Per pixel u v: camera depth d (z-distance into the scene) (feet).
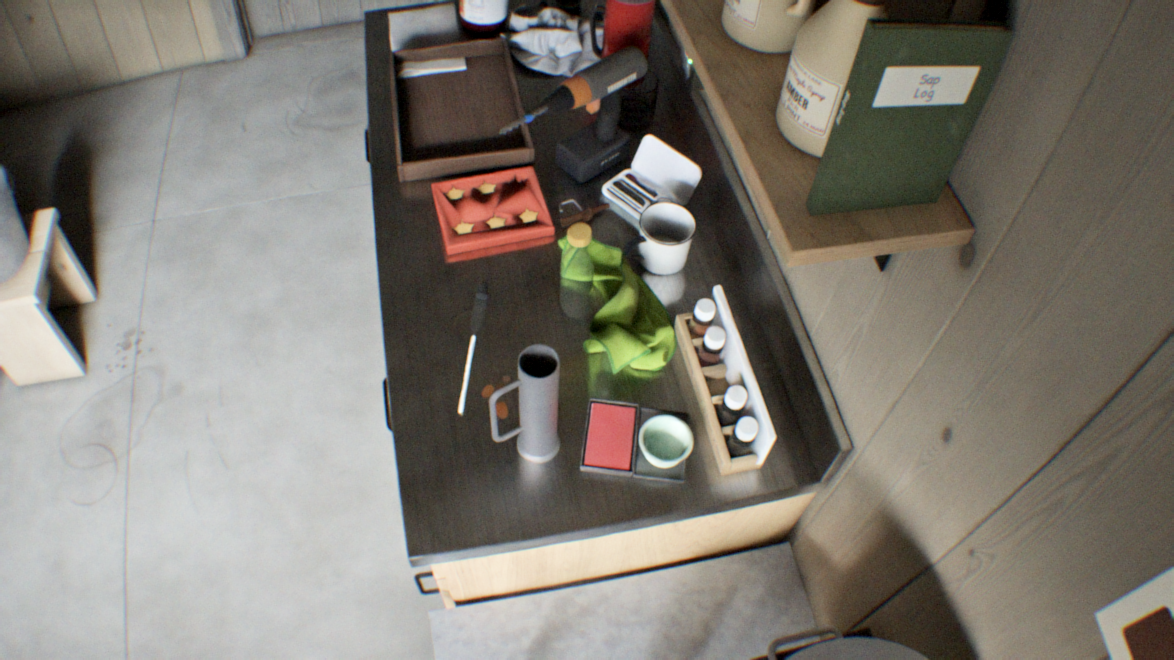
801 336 3.871
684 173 4.678
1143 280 1.743
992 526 2.537
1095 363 1.968
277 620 6.082
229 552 6.370
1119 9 1.634
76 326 7.535
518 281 4.386
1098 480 1.985
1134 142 1.693
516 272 4.420
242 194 8.626
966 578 2.716
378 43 5.528
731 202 4.456
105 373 7.251
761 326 4.297
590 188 4.795
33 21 8.544
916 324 2.913
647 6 4.706
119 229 8.287
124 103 9.509
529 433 3.617
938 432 2.843
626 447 3.815
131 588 6.088
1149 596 1.766
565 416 3.945
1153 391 1.745
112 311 7.666
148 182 8.702
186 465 6.785
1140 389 1.794
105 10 8.814
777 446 3.902
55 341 6.707
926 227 2.438
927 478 2.951
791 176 2.523
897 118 2.146
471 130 5.003
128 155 8.954
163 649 5.827
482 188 4.674
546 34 5.438
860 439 3.484
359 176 8.829
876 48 1.920
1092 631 2.010
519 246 4.522
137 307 7.710
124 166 8.846
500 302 4.303
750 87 2.764
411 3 10.427
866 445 3.456
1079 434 2.060
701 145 4.790
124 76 9.712
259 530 6.506
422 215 4.620
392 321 4.204
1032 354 2.252
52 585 5.999
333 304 7.848
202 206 8.510
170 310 7.711
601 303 4.331
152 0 8.941
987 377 2.503
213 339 7.547
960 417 2.689
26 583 5.971
